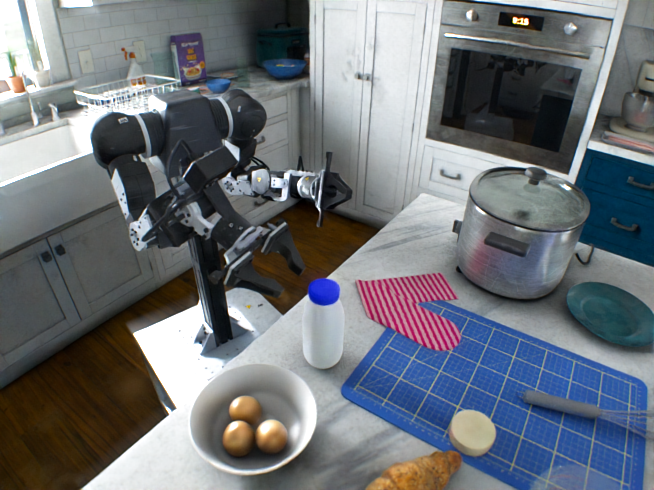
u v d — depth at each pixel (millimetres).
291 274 2351
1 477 1282
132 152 805
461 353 687
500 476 504
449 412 589
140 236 749
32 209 1417
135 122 807
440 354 685
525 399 590
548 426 564
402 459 531
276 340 711
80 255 1699
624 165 1687
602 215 1846
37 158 1788
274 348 695
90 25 1909
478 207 764
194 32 2333
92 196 1610
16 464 1332
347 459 531
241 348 1255
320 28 2263
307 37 2873
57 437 1444
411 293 815
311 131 2649
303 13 2953
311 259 2477
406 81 2130
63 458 1375
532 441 545
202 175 548
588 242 1936
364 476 511
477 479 505
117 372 1729
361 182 2604
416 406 599
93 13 1898
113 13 1983
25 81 1667
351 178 2636
